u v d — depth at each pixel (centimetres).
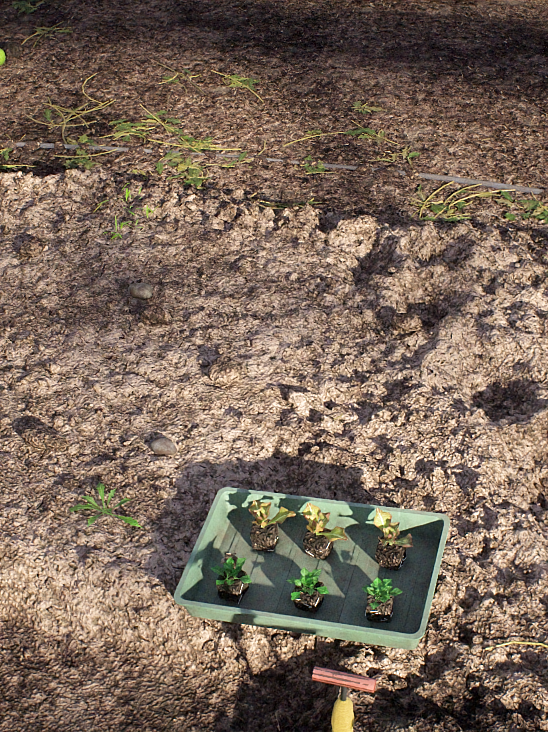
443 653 192.1
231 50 391.2
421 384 241.2
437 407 236.4
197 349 250.5
